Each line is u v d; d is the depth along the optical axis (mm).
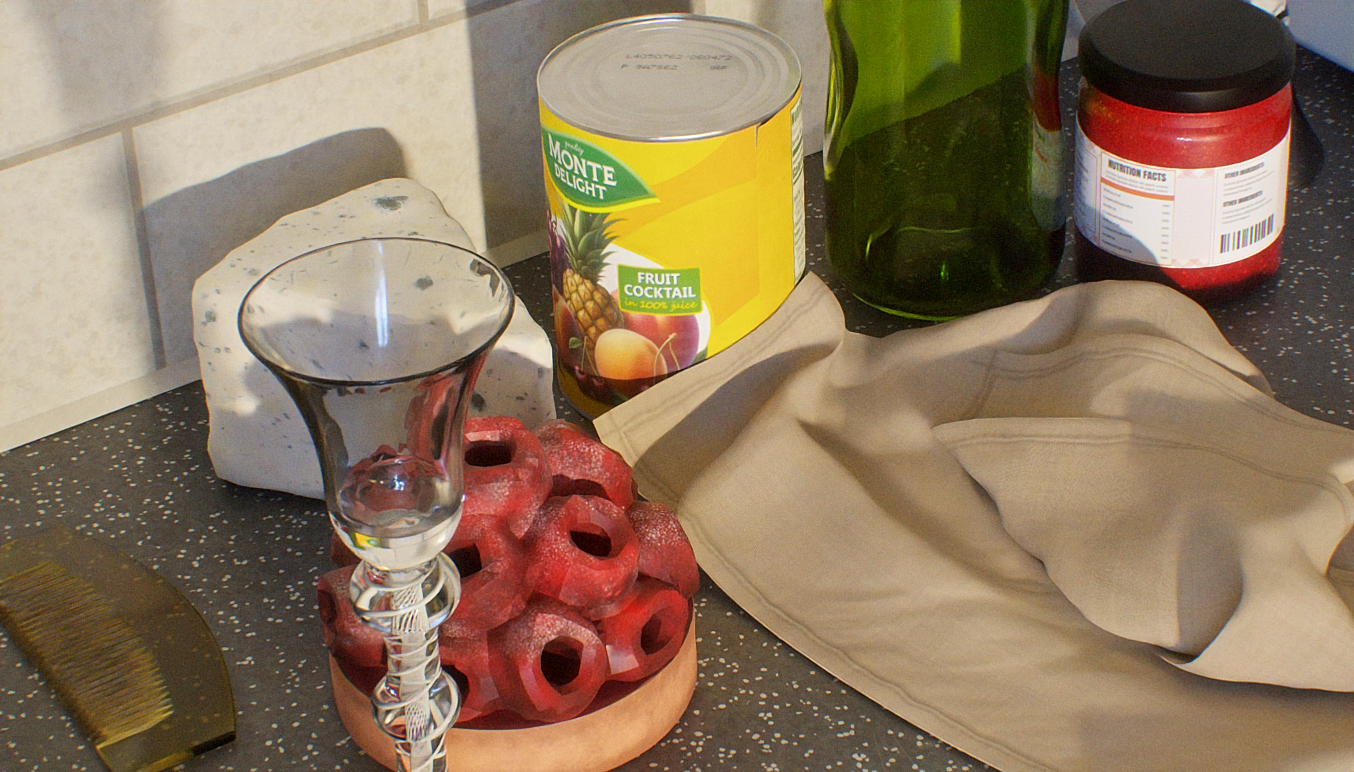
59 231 973
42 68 946
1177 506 897
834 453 967
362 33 1003
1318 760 831
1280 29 1016
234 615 918
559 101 949
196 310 934
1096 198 1026
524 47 1040
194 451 987
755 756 859
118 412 1006
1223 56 1002
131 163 977
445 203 1050
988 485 939
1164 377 946
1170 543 892
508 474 835
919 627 895
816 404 977
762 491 936
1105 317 972
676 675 863
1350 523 902
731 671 889
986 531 935
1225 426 938
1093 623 899
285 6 983
